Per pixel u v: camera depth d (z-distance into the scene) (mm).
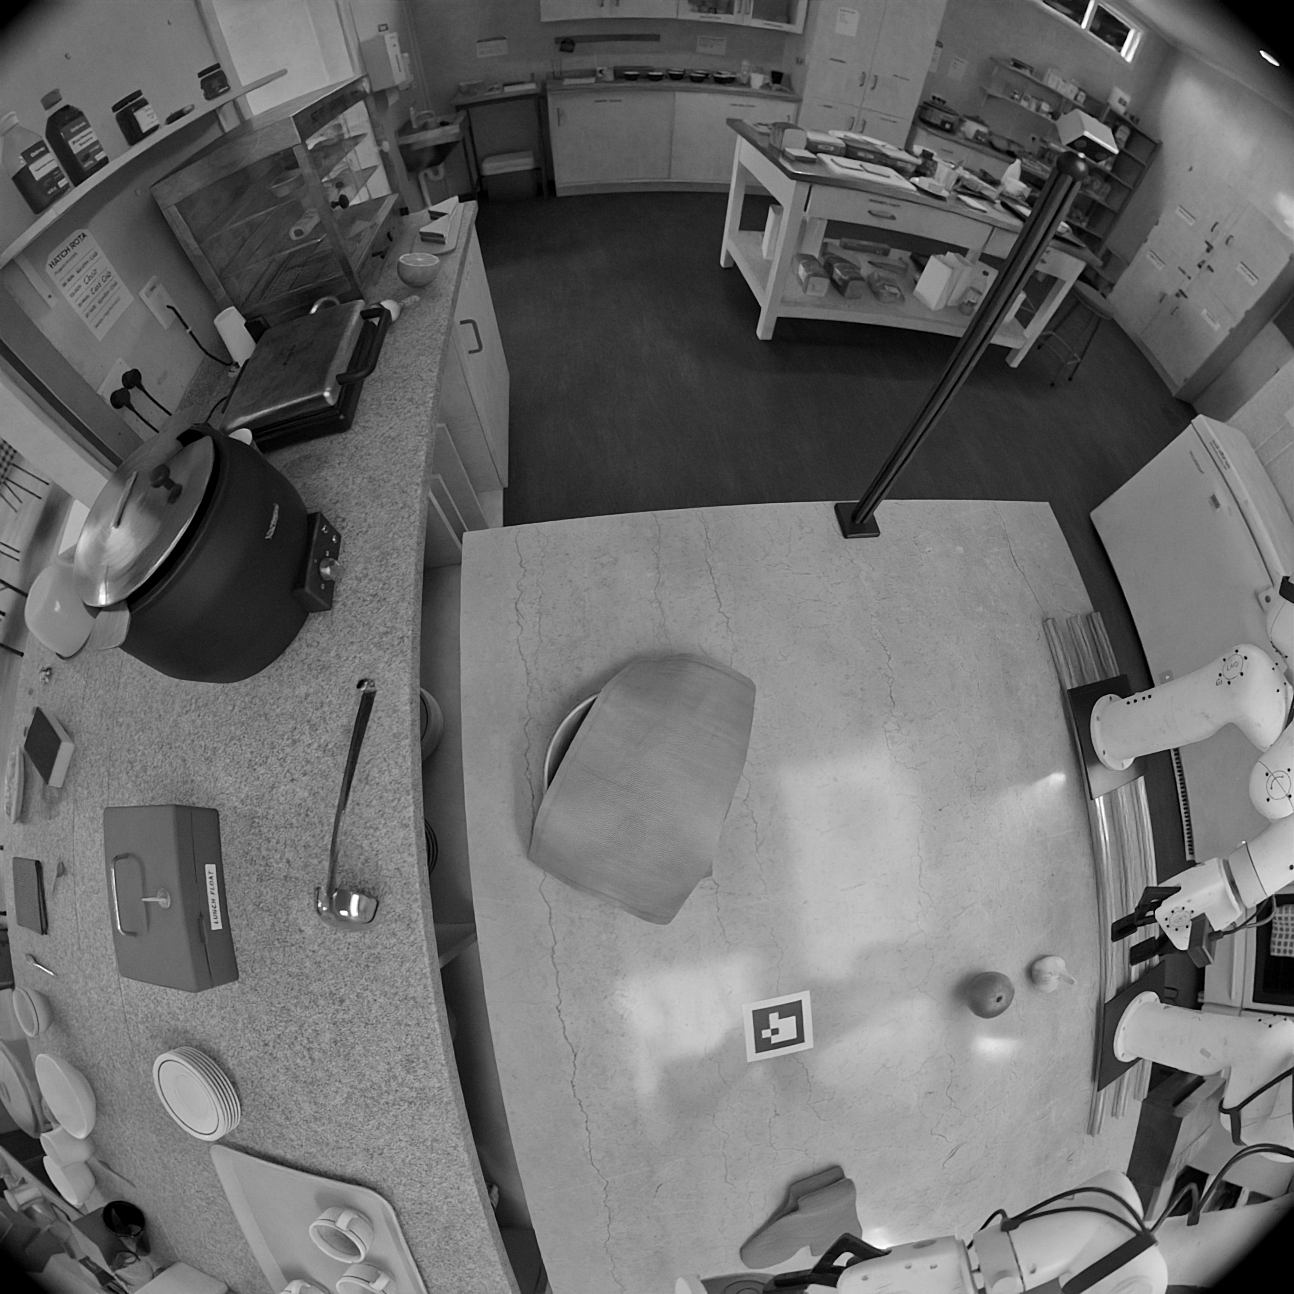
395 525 691
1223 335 1608
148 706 589
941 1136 389
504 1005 488
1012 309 1859
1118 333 2586
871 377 2042
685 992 496
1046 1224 109
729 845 558
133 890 410
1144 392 2285
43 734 523
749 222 2620
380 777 566
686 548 692
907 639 646
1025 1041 431
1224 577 1048
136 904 403
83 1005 390
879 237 2667
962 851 542
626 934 522
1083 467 1922
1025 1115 379
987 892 520
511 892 538
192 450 419
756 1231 352
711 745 503
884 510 720
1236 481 914
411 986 477
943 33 1406
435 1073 436
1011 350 2242
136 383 581
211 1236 243
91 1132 275
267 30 939
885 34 1382
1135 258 2116
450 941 704
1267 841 220
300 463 743
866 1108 422
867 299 1935
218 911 471
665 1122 431
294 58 1199
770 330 2039
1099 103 1300
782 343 2106
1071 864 522
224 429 653
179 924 402
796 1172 391
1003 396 2066
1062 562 696
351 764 535
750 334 2124
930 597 669
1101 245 2601
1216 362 1847
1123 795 532
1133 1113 326
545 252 2430
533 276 2324
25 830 489
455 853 901
